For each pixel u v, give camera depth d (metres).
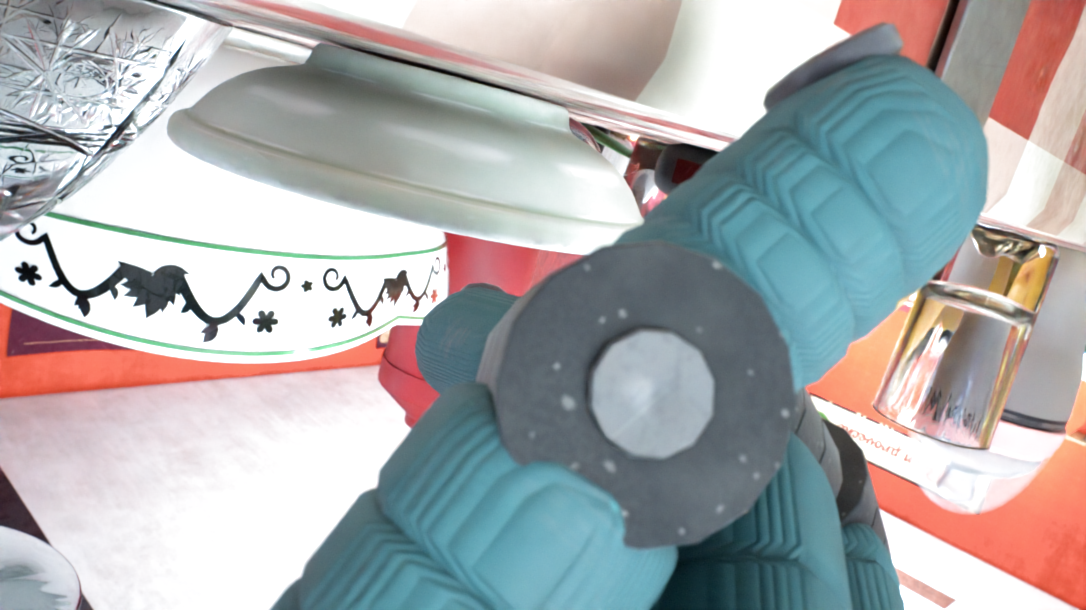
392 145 0.130
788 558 0.056
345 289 0.327
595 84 0.069
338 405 5.112
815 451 0.070
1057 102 0.145
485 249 0.480
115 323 0.281
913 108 0.050
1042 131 0.145
